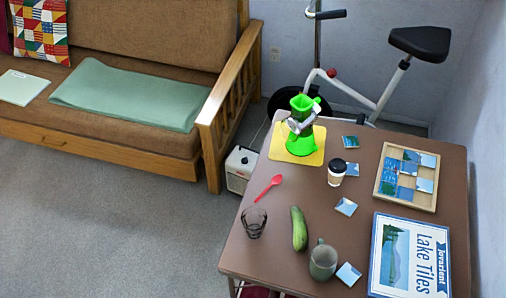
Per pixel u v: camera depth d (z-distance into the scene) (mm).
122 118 2178
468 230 1425
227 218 2276
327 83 2682
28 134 2441
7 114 2339
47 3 2309
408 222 1385
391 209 1476
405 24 2252
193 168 2210
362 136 1700
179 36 2267
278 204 1490
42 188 2416
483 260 1356
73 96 2251
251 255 1364
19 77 2372
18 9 2348
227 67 2183
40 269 2099
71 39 2477
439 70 2392
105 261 2123
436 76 2425
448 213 1465
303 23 2421
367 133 1710
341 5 2277
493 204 1377
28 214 2305
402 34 1828
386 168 1576
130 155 2293
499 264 1231
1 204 2348
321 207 1481
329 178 1511
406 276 1266
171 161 2221
